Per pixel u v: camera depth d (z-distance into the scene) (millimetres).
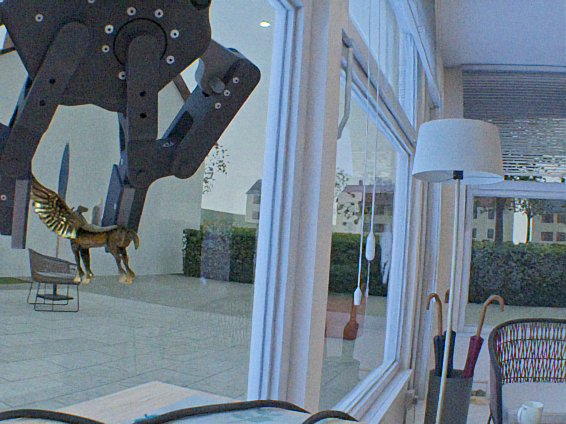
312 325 970
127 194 214
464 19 2898
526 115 3446
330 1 1009
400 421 2332
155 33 180
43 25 159
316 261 975
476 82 3672
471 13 2801
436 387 2207
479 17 2835
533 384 2117
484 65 3566
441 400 1674
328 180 1027
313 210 976
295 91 958
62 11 160
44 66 163
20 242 203
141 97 186
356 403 1611
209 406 405
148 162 208
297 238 973
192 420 384
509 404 1837
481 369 3464
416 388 3362
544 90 3405
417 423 2855
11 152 179
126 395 431
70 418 338
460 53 3449
